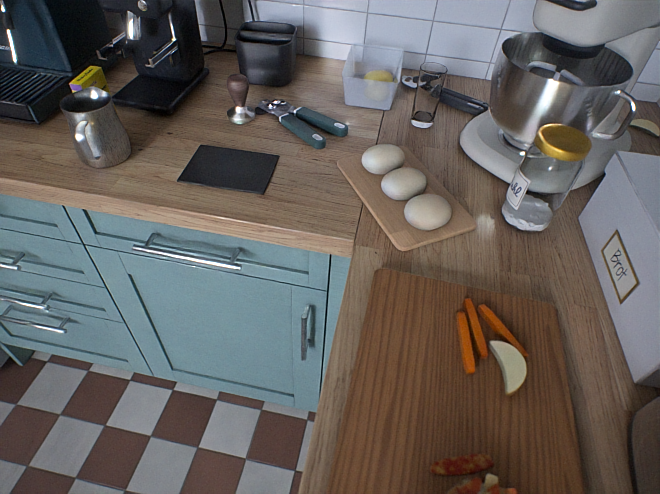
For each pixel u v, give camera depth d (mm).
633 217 555
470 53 1008
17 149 764
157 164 754
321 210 693
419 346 511
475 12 946
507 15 938
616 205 605
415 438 439
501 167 750
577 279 619
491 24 956
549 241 670
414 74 1043
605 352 539
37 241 890
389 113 911
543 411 464
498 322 528
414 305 552
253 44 895
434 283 578
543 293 599
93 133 690
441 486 409
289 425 1352
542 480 417
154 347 1137
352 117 893
